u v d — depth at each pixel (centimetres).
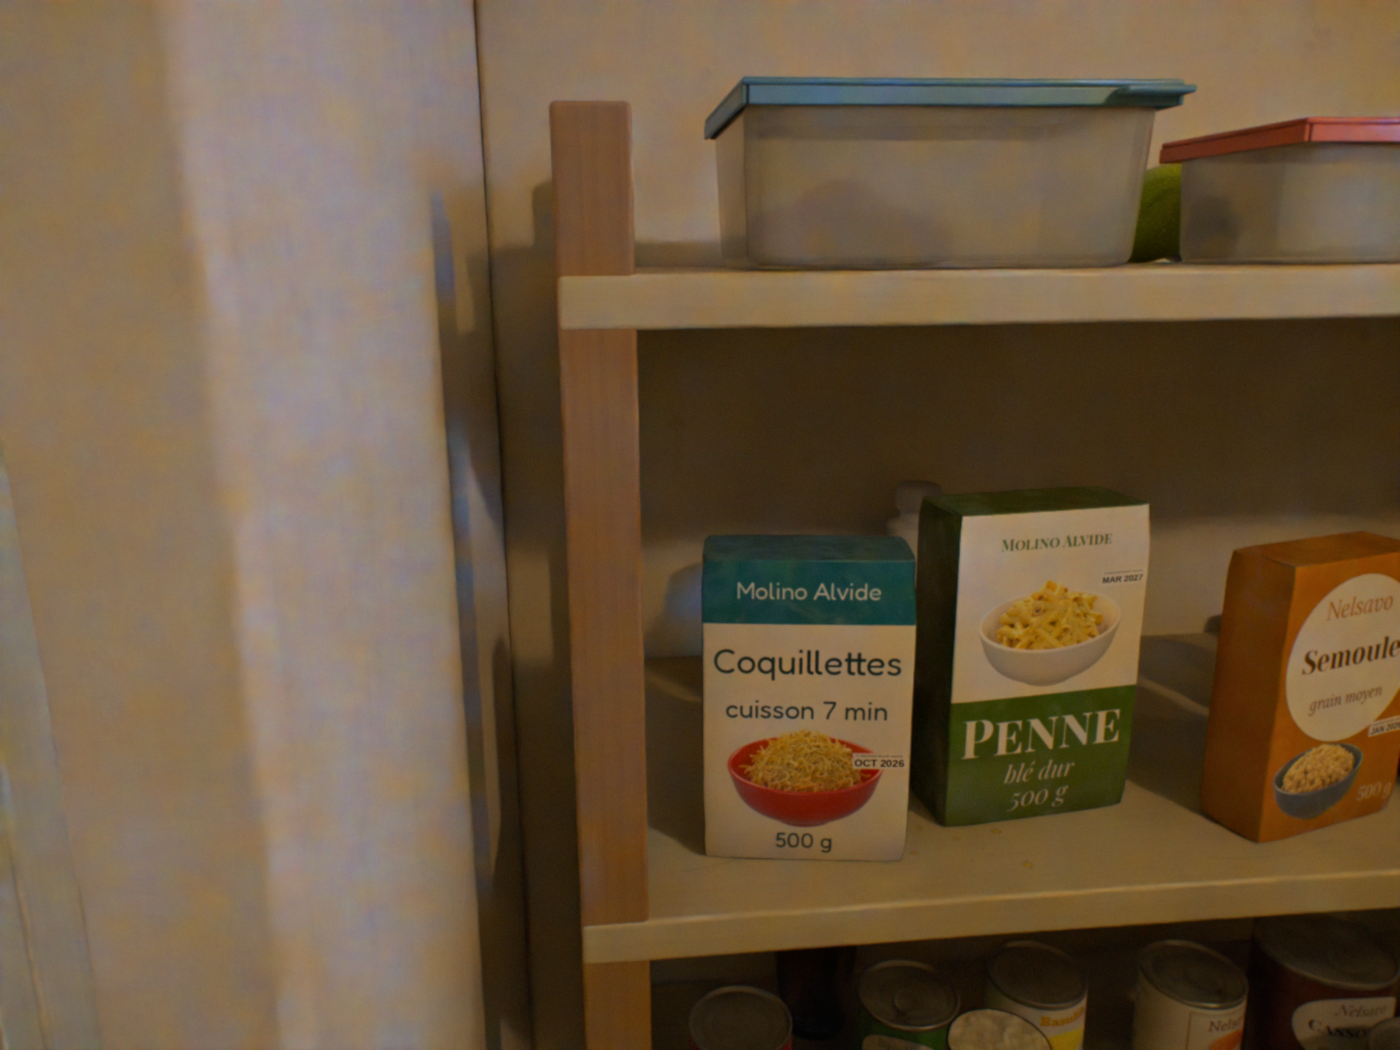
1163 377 86.8
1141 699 78.7
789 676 55.2
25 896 21.5
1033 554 57.8
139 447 21.6
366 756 32.0
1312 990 79.2
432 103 51.6
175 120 20.2
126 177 20.3
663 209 79.2
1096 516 58.2
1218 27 80.3
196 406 21.5
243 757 23.4
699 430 83.6
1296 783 59.0
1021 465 87.3
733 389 83.1
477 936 58.6
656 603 86.9
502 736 77.5
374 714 33.3
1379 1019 79.0
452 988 48.5
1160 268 47.6
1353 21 81.4
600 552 47.8
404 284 41.6
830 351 83.2
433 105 51.9
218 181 21.0
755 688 55.4
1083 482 88.3
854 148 79.6
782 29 77.0
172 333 21.1
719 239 80.2
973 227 82.0
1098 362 85.9
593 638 48.8
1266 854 58.4
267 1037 25.2
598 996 53.6
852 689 55.1
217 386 21.6
